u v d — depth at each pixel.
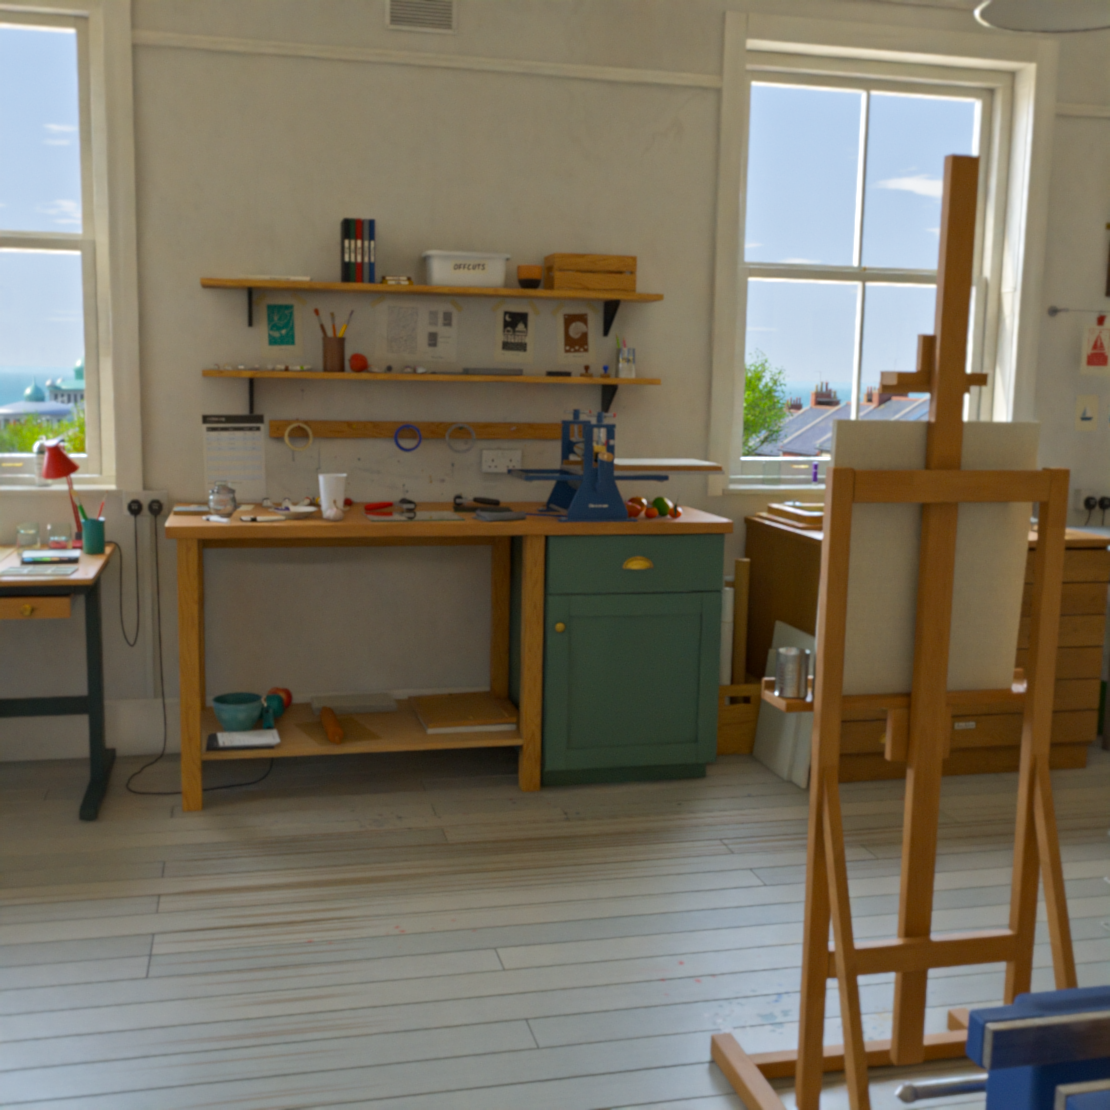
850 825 4.004
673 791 4.300
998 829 3.995
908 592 2.329
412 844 3.770
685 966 3.023
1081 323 5.239
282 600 4.644
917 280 5.194
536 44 4.577
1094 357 5.173
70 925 3.179
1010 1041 0.691
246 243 4.443
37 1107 2.397
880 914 3.341
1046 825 2.323
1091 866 3.702
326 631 4.697
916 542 2.312
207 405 4.489
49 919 3.210
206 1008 2.780
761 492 4.987
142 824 3.890
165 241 4.382
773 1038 2.701
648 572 4.230
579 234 4.708
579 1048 2.645
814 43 4.799
